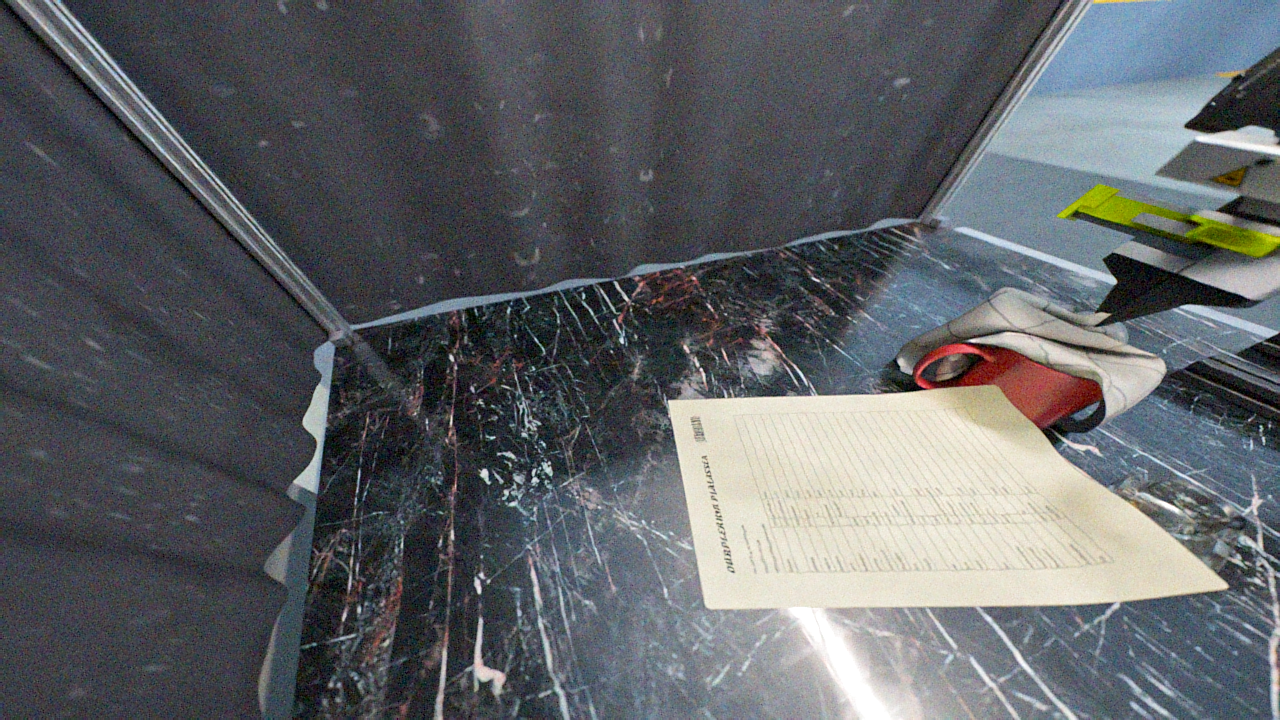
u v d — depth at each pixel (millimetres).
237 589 242
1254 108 223
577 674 239
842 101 495
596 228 529
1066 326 314
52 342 204
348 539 308
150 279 282
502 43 351
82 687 166
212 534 259
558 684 236
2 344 189
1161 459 334
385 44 334
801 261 619
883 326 486
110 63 278
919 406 386
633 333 494
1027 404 326
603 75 390
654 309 533
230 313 345
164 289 290
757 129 495
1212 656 234
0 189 214
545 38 361
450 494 334
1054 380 302
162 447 236
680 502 321
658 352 464
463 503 327
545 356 466
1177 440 347
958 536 291
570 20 354
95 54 266
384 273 495
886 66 486
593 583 277
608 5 350
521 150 426
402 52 340
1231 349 432
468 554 295
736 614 260
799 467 340
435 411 406
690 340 479
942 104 555
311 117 357
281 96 338
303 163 378
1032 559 278
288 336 444
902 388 407
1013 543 286
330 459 366
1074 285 539
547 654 247
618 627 257
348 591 279
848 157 578
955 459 340
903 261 607
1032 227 2168
